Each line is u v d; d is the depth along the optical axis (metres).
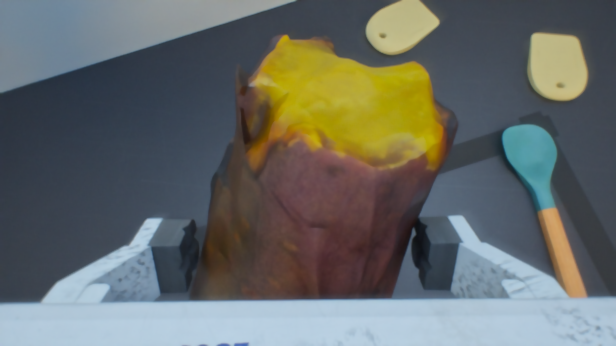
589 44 0.514
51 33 0.480
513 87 0.504
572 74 0.492
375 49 0.531
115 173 0.506
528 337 0.074
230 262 0.120
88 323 0.078
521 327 0.076
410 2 0.543
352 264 0.105
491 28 0.529
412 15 0.535
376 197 0.096
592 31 0.519
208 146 0.508
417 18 0.534
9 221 0.497
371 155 0.096
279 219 0.102
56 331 0.076
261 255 0.109
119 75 0.545
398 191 0.099
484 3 0.540
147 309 0.081
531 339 0.073
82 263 0.477
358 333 0.075
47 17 0.457
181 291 0.123
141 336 0.075
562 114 0.490
